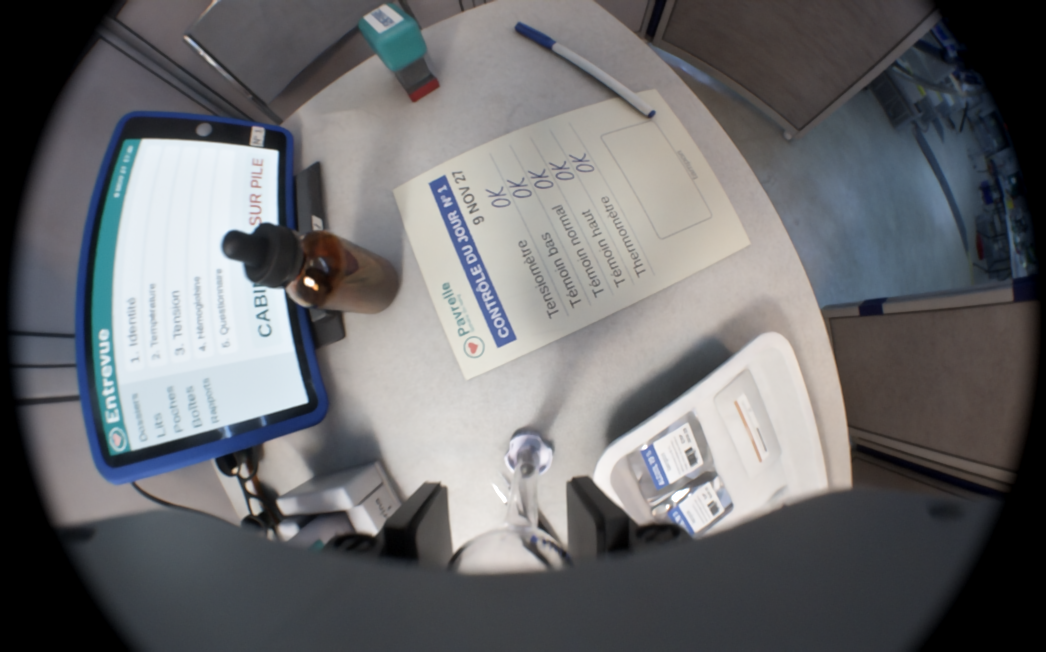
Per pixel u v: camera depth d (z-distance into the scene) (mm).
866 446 675
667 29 795
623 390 177
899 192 821
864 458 664
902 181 818
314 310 171
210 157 122
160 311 89
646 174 181
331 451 187
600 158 183
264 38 266
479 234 185
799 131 806
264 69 316
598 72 179
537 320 181
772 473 162
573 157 184
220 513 198
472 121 192
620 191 182
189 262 109
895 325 460
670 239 178
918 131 781
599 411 177
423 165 192
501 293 183
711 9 592
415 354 186
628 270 179
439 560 65
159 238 90
